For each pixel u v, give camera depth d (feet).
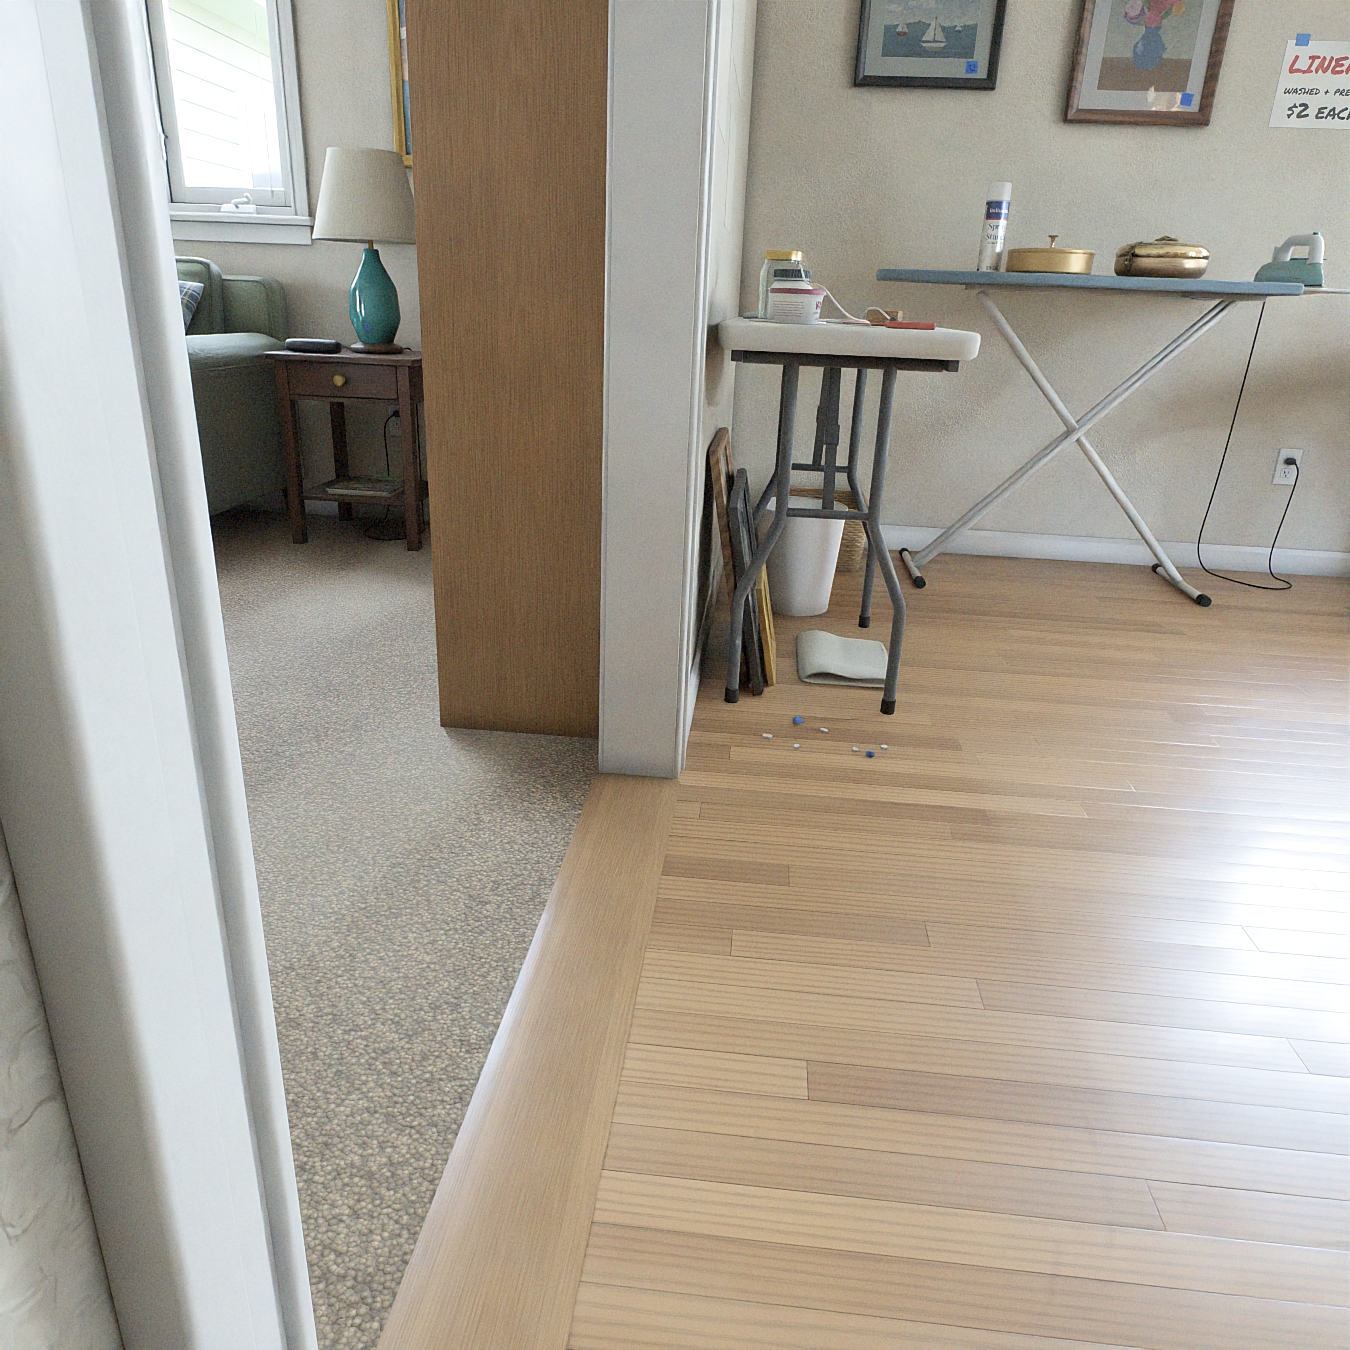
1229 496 10.542
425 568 9.504
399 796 5.212
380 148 10.124
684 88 4.305
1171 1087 3.459
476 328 5.206
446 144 4.906
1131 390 9.212
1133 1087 3.452
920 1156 3.132
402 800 5.173
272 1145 0.797
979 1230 2.888
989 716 6.586
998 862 4.834
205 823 0.682
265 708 6.219
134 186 0.545
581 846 4.783
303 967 3.874
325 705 6.302
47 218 0.446
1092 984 3.977
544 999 3.729
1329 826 5.325
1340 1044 3.703
